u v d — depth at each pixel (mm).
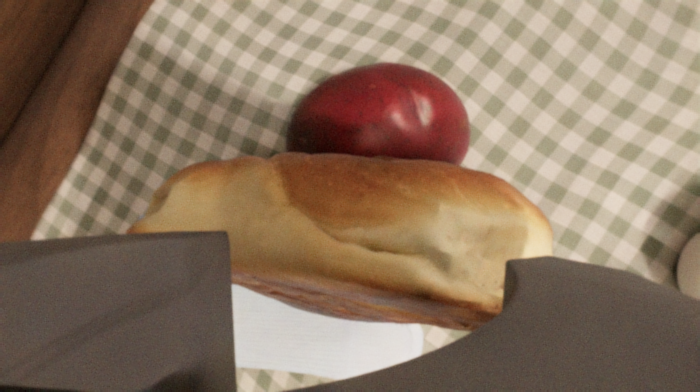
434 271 110
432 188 115
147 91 299
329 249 112
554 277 55
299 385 276
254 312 267
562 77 256
